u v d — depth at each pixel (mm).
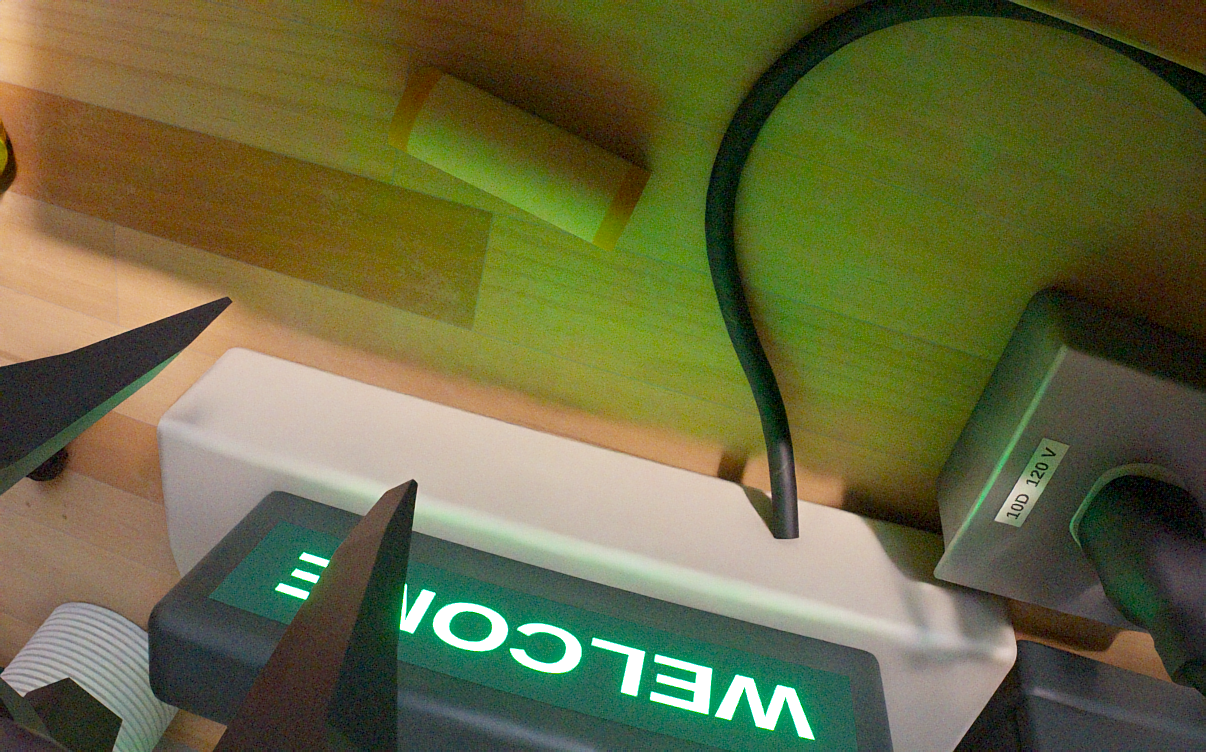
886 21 229
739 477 318
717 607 271
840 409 298
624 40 252
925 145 252
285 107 278
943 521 283
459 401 322
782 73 241
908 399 292
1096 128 240
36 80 287
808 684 249
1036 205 254
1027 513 254
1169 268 256
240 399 292
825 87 249
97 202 307
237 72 274
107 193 304
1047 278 264
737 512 295
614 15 249
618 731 217
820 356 290
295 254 304
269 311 317
